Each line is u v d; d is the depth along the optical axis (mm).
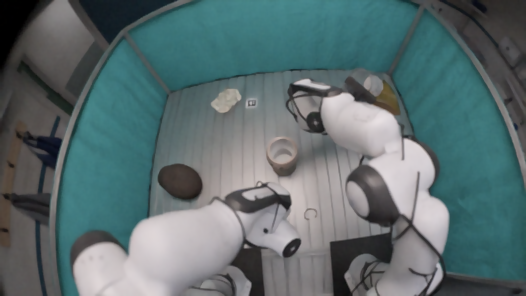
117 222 610
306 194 863
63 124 644
